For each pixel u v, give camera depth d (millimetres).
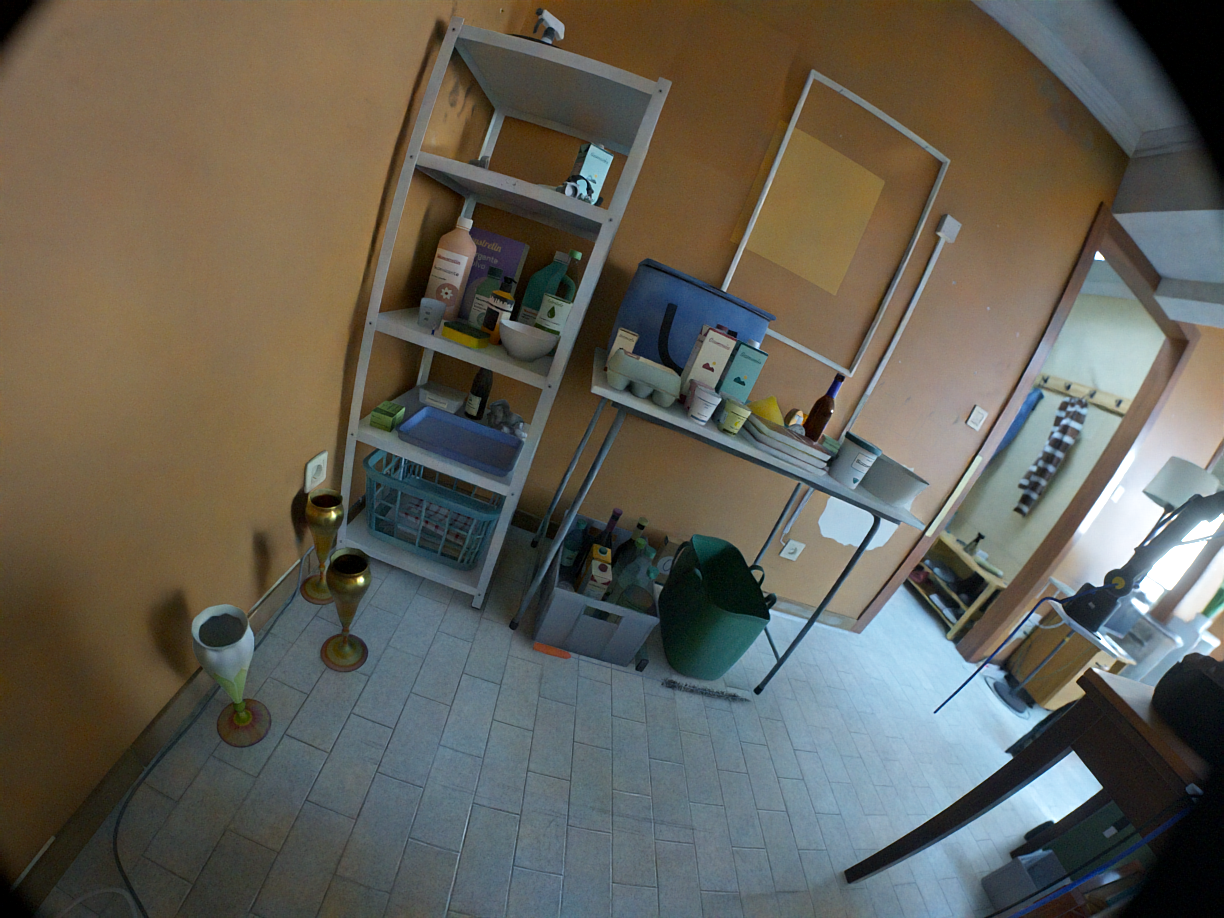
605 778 833
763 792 895
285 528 858
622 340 931
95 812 368
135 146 267
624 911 585
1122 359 1512
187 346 444
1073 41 661
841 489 855
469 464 1007
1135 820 291
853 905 647
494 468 1004
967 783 1041
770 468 879
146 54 228
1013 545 1994
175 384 444
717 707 1123
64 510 319
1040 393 2001
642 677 1146
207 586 619
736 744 1017
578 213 755
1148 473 1305
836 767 1016
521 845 651
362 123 588
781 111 991
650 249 1192
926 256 1108
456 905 523
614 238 1186
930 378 1267
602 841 701
